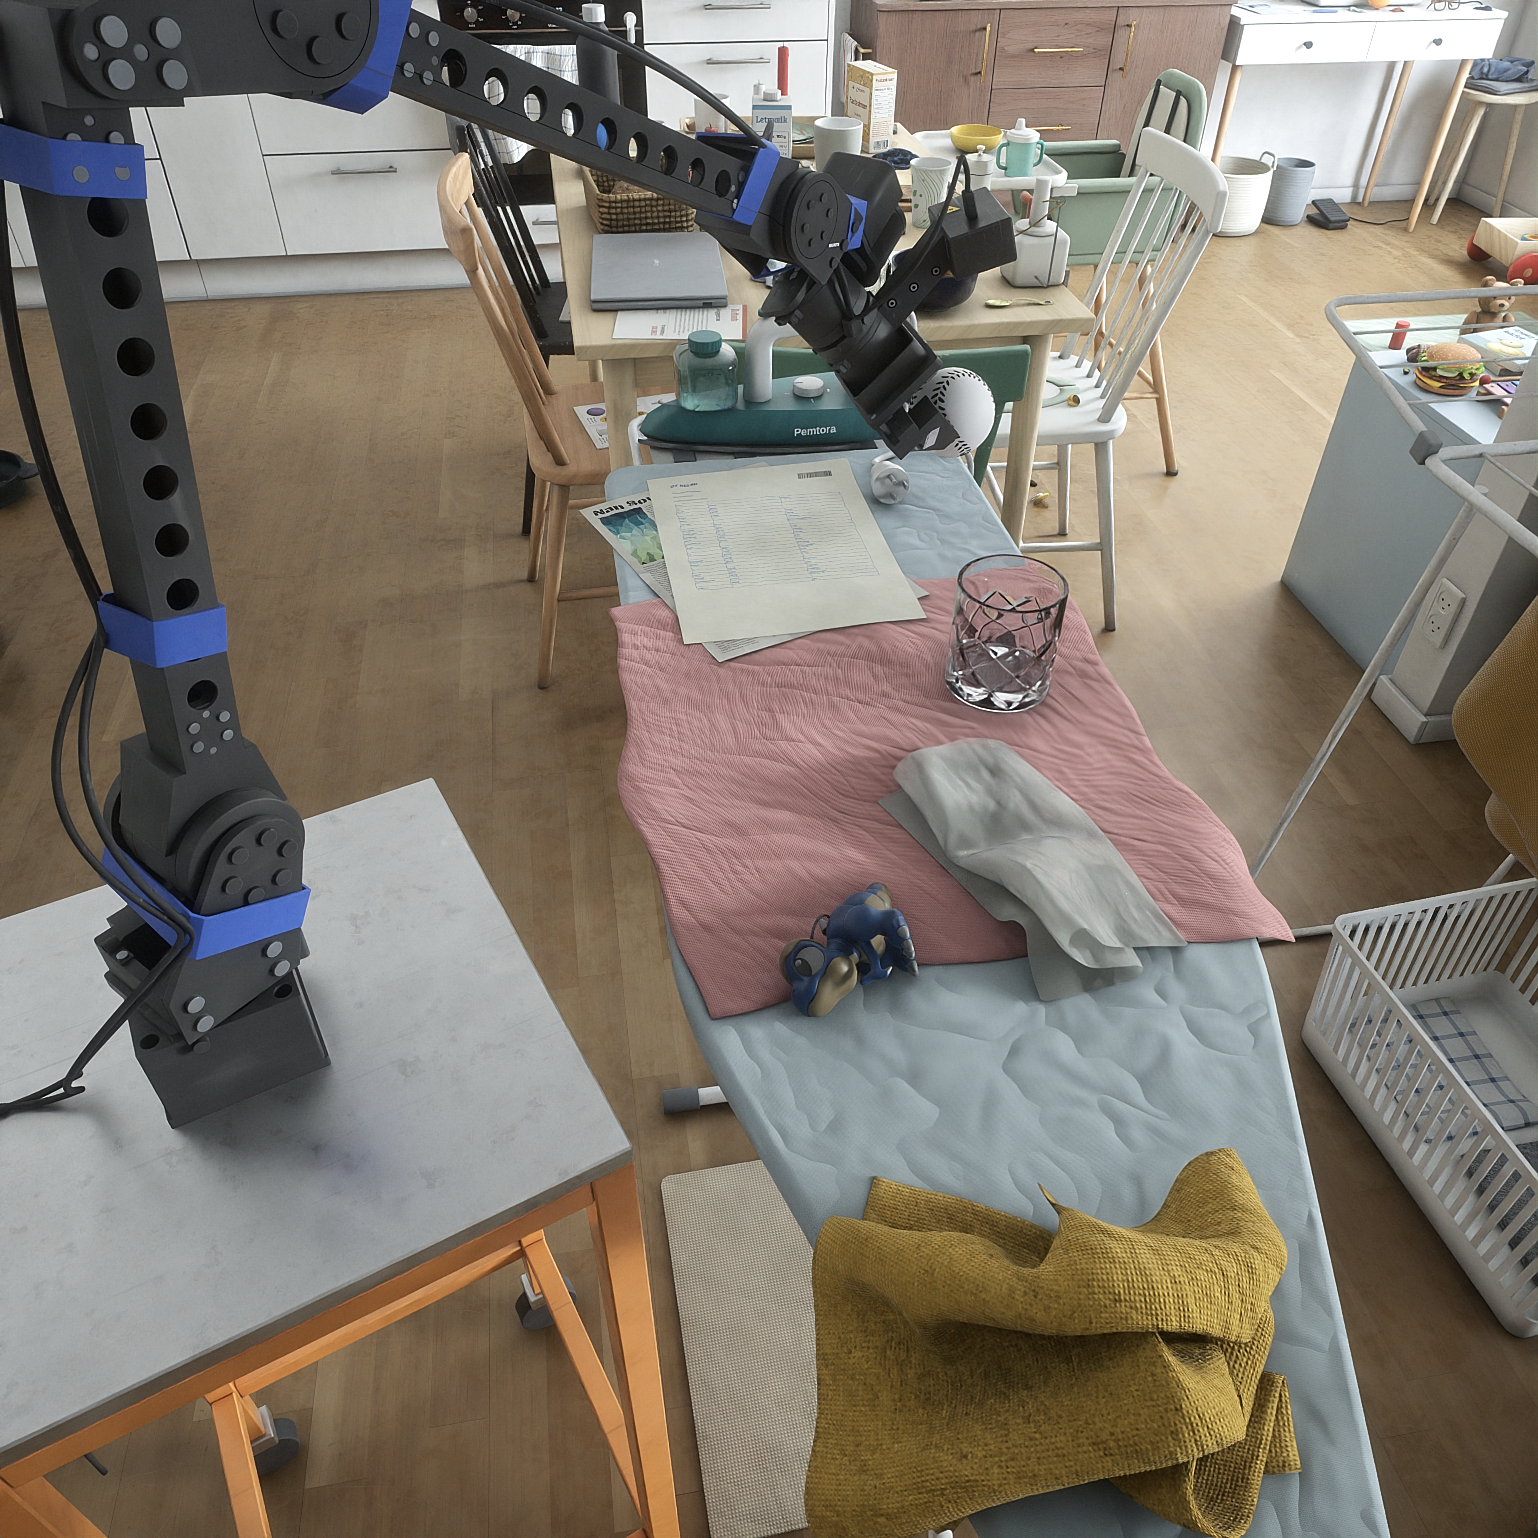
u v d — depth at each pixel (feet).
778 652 3.260
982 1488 1.639
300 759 7.338
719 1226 5.058
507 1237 2.176
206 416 10.956
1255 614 8.654
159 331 1.628
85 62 1.361
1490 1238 5.054
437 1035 2.386
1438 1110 4.900
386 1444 4.419
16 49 1.397
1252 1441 1.754
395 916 2.623
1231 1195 1.884
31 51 1.380
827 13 12.209
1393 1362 4.677
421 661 8.119
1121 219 7.850
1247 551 9.322
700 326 6.251
